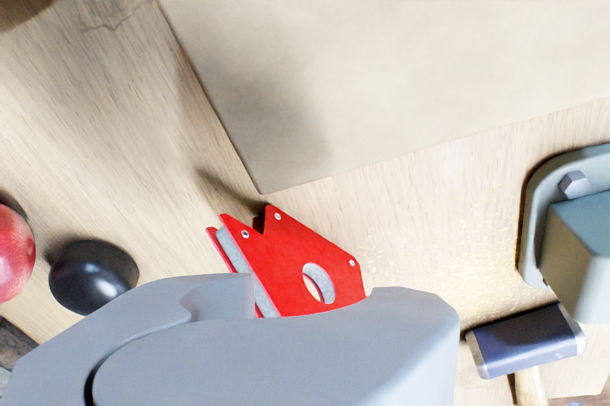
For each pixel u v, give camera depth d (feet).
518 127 0.780
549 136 0.794
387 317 0.304
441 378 0.278
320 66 0.526
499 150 0.814
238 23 0.489
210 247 0.972
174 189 0.856
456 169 0.842
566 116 0.765
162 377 0.211
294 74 0.532
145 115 0.743
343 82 0.541
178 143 0.784
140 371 0.216
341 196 0.880
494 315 1.194
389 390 0.208
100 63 0.677
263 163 0.622
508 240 0.985
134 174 0.828
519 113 0.577
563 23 0.494
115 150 0.790
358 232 0.953
